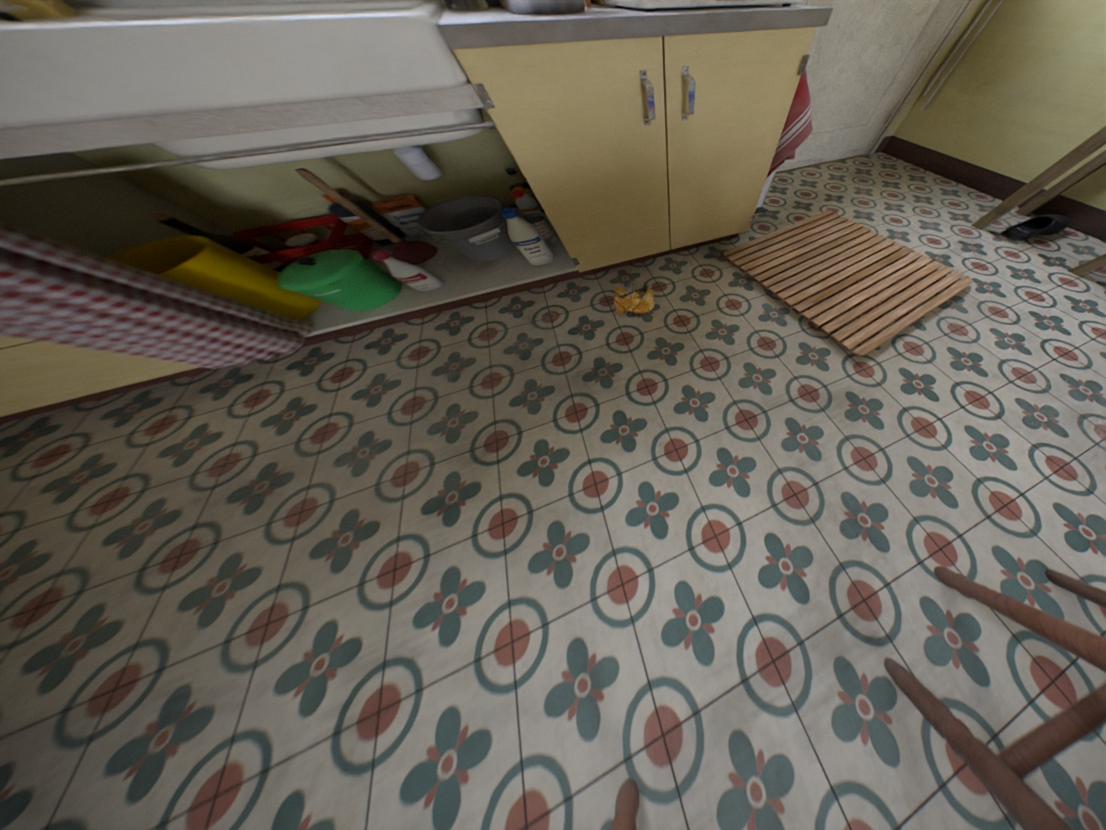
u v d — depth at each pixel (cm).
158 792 41.6
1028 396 79.6
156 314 58.3
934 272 108.8
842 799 40.8
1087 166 117.4
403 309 89.3
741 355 89.0
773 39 59.6
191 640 51.2
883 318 94.1
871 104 154.5
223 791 41.6
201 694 47.3
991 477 66.8
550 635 51.2
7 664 49.5
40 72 32.9
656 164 75.2
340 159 92.6
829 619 52.2
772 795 41.0
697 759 43.0
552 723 45.1
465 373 85.7
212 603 54.2
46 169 67.4
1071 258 118.2
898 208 144.8
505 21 42.5
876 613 52.7
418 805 40.7
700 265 117.2
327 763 43.0
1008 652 49.5
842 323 92.9
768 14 53.8
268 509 63.9
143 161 77.8
